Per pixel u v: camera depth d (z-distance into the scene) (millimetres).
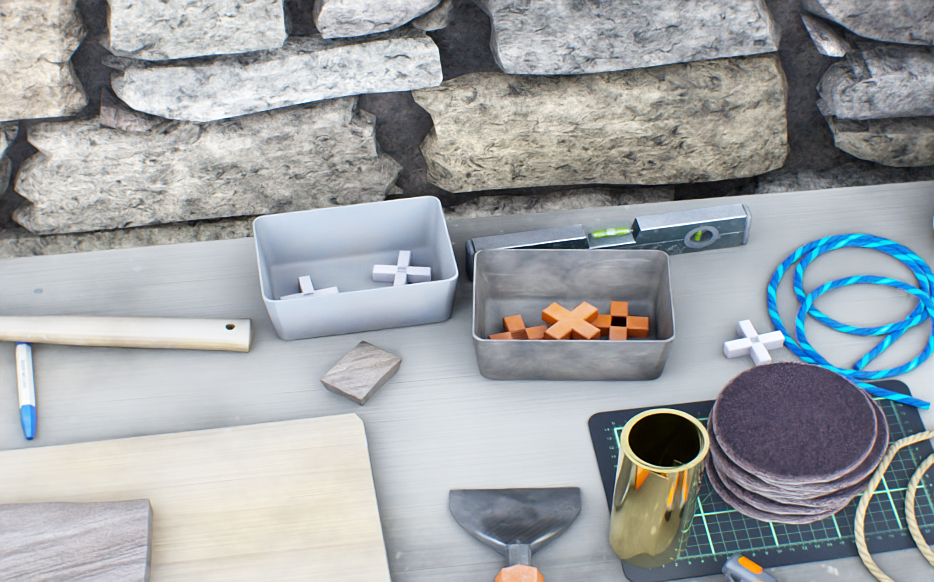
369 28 1418
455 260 1472
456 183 1615
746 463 1228
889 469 1303
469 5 1470
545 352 1331
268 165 1545
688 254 1476
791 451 1234
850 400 1270
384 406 1356
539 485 1299
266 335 1411
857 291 1443
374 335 1410
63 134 1508
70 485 1278
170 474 1286
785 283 1450
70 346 1403
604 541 1261
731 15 1464
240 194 1577
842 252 1476
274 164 1546
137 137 1511
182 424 1343
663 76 1540
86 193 1549
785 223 1503
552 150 1588
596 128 1558
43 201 1553
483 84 1532
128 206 1571
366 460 1296
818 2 1472
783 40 1551
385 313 1390
